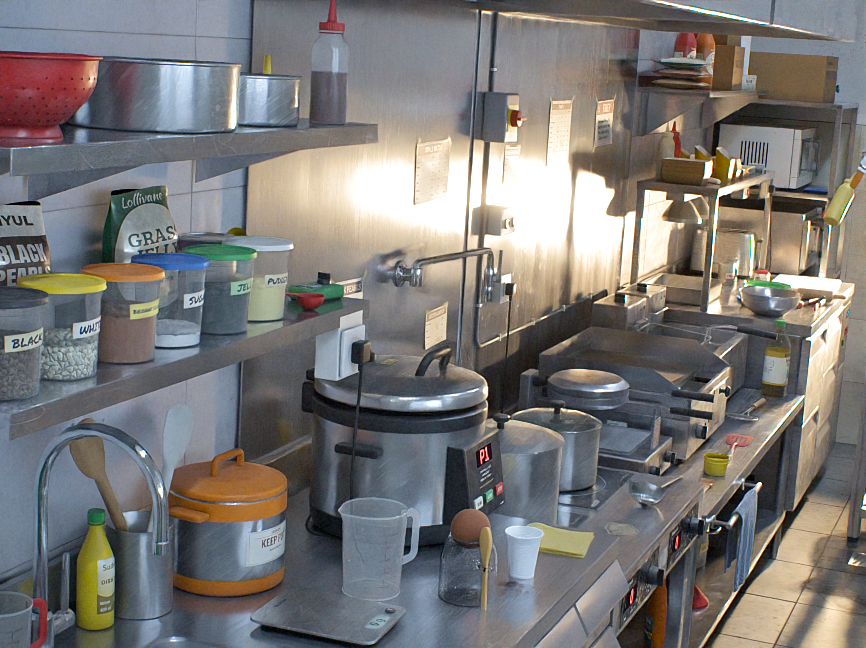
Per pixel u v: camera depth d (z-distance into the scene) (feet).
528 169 14.132
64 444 7.003
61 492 7.842
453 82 12.063
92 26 7.585
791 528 18.577
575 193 15.637
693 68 17.434
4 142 5.866
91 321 6.418
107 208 7.913
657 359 15.449
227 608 8.089
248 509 8.171
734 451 14.500
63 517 7.886
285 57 9.409
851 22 15.820
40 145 5.815
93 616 7.656
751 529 13.415
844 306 19.978
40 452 7.630
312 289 8.614
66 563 7.383
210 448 9.249
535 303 14.841
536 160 14.318
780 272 21.145
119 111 6.863
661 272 19.375
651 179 17.999
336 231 10.406
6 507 7.421
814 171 21.816
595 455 11.810
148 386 6.729
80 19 7.485
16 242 6.734
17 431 5.879
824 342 18.401
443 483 9.147
